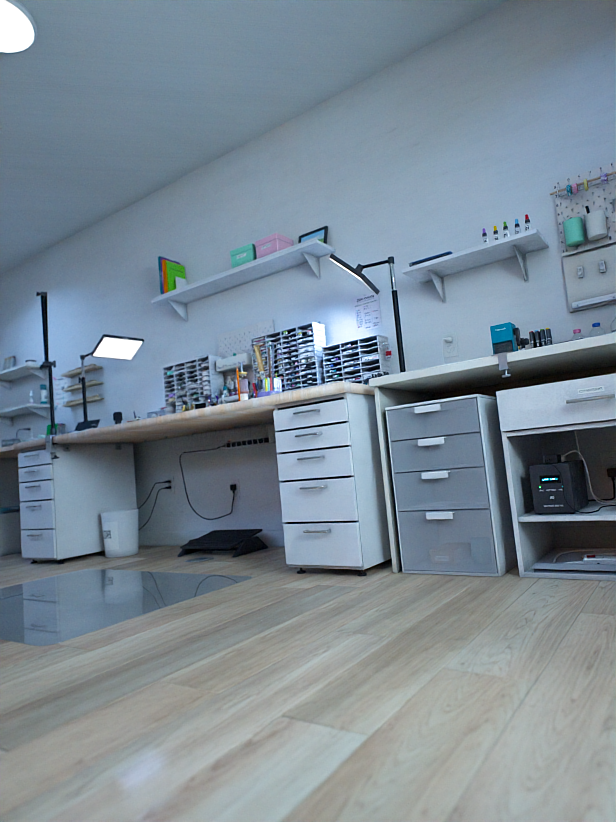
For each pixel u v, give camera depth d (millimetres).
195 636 1538
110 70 2737
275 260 3069
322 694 1070
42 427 4646
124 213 4094
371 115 2928
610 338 1726
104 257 4219
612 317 2264
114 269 4146
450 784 746
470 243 2606
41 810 776
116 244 4139
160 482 3670
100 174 3627
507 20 2540
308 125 3160
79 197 3889
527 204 2465
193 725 990
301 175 3179
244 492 3363
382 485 2319
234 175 3476
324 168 3089
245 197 3419
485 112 2584
